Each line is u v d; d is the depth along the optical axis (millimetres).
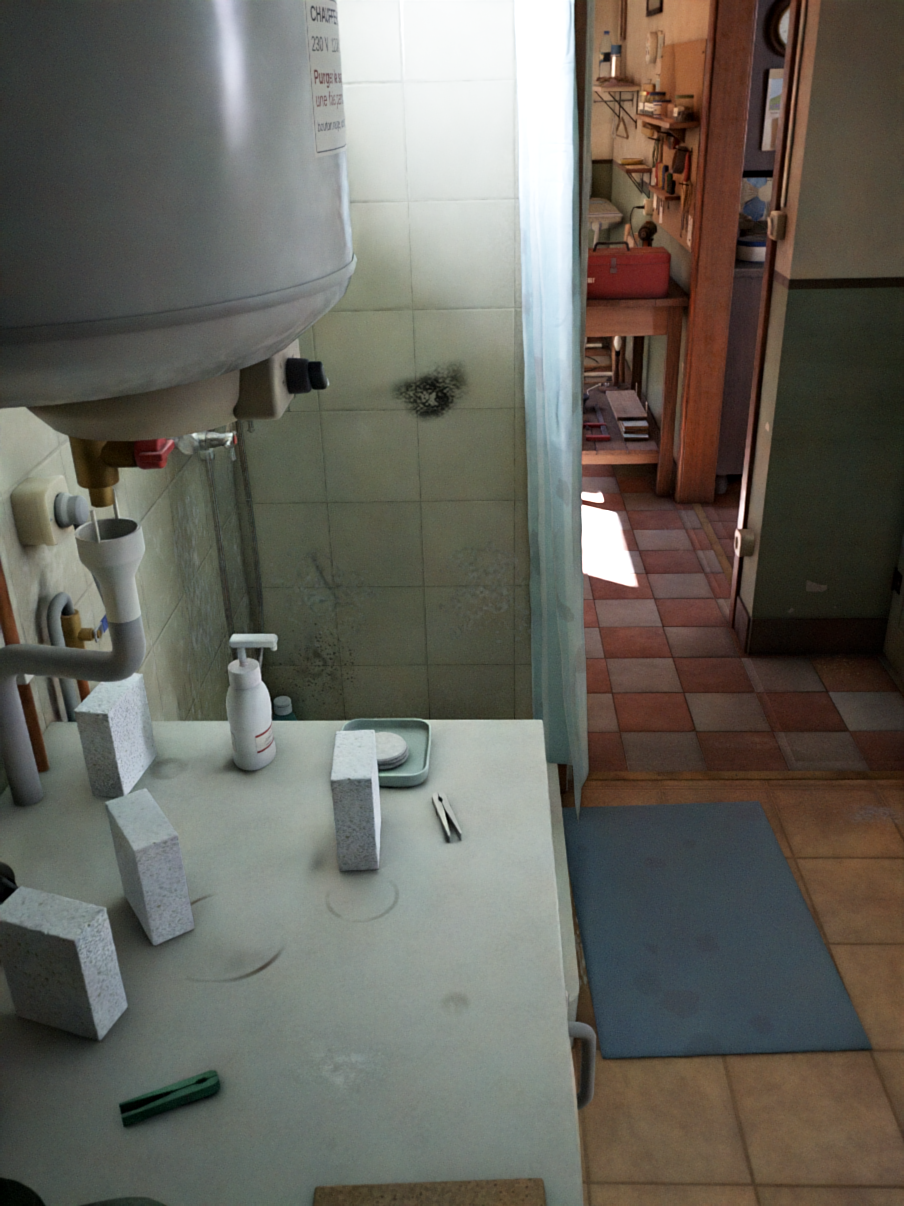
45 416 724
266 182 617
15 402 618
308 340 2119
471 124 1934
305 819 1123
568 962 1908
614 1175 1689
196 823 1121
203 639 2002
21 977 866
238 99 585
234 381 729
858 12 2431
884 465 2907
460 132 1941
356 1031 871
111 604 1005
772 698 2953
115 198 558
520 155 1815
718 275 3893
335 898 1013
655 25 4831
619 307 4052
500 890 1017
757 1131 1752
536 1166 759
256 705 1174
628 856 2366
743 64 3585
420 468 2231
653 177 4931
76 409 704
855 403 2833
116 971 877
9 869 996
